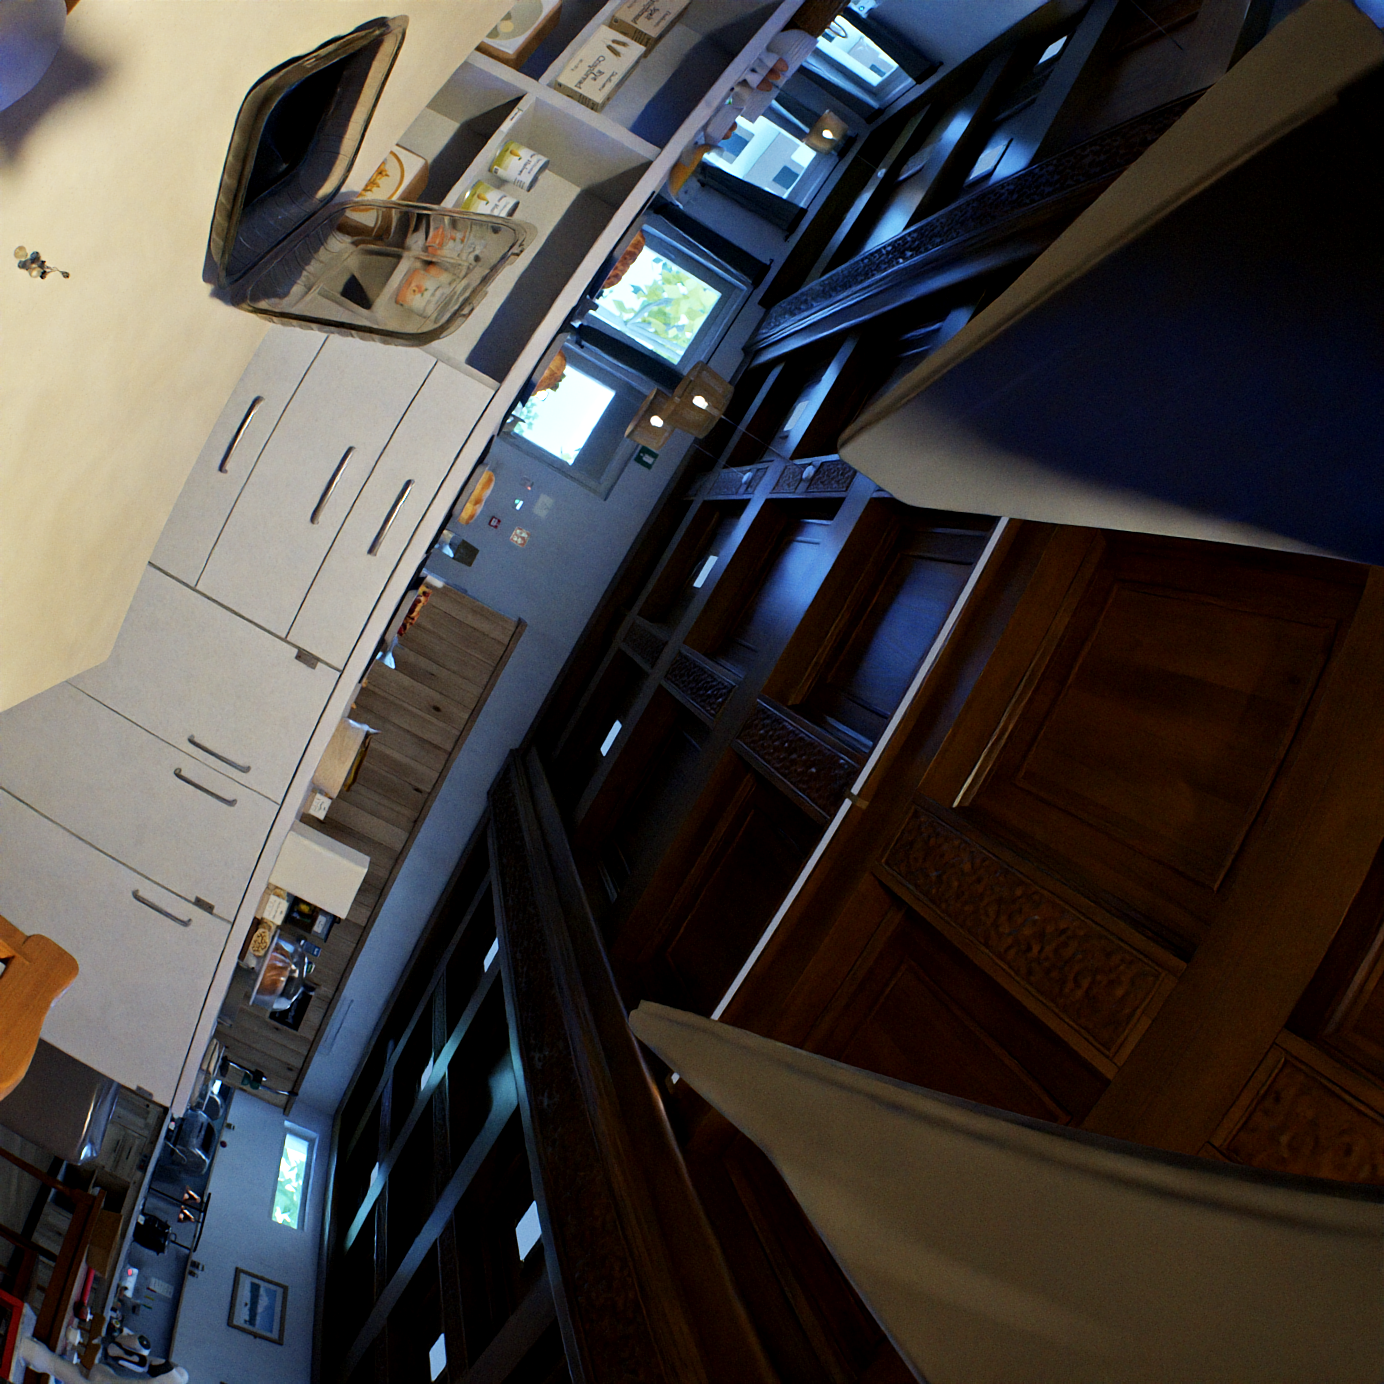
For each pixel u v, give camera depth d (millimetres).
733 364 8149
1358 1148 1023
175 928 1872
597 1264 2533
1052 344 74
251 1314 5188
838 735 3757
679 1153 2719
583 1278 2581
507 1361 3004
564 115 1777
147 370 621
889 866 2724
